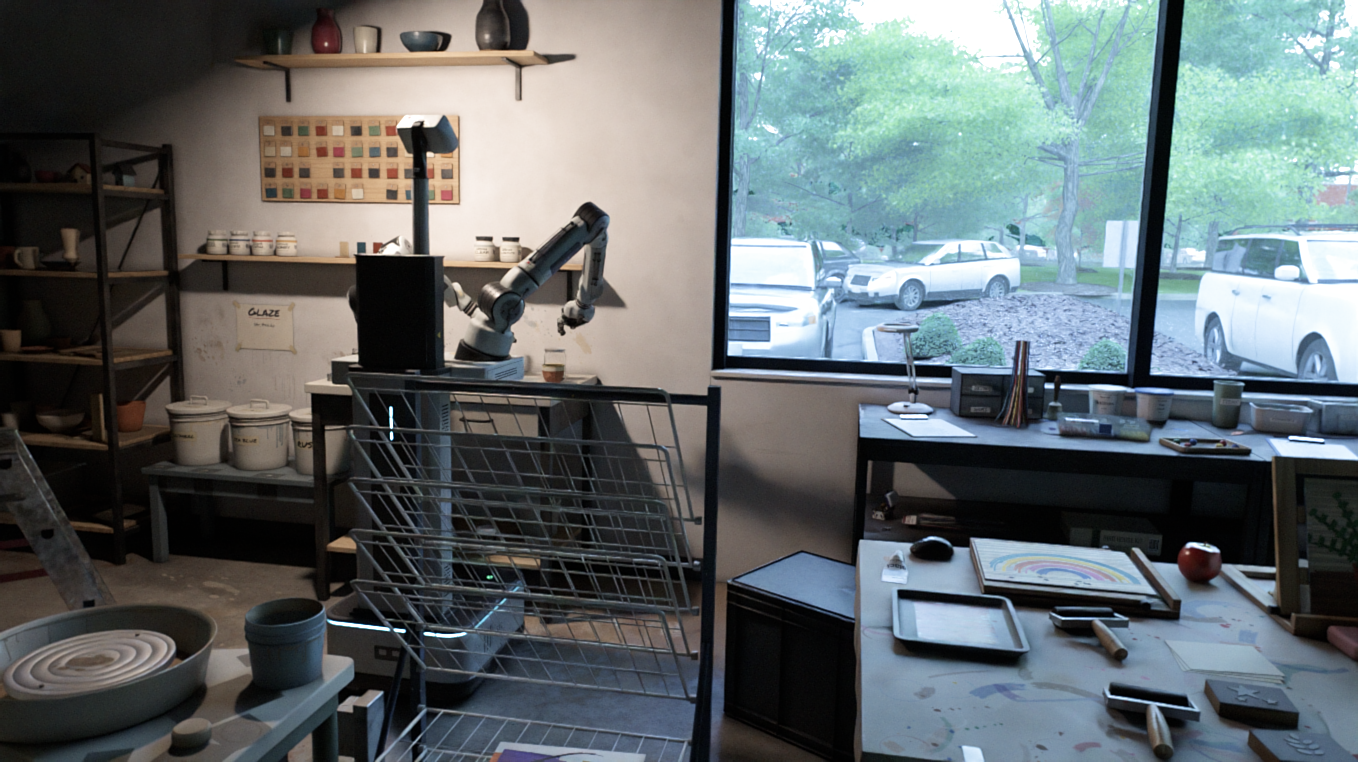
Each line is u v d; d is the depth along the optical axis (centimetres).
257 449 390.0
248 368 419.8
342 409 348.8
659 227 376.0
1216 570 182.2
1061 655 149.6
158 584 373.7
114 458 387.4
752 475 382.4
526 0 373.9
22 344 430.3
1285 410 320.4
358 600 285.4
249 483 384.7
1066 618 156.5
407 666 278.2
